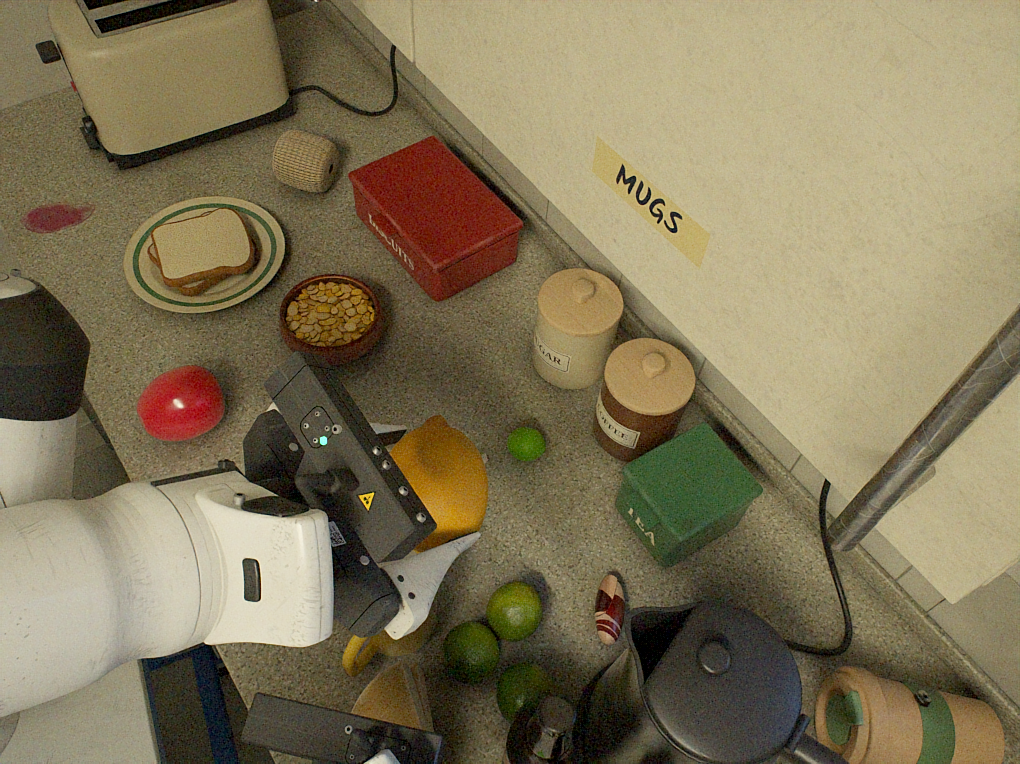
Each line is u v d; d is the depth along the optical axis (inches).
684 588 34.66
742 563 35.41
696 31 12.76
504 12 16.82
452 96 20.33
